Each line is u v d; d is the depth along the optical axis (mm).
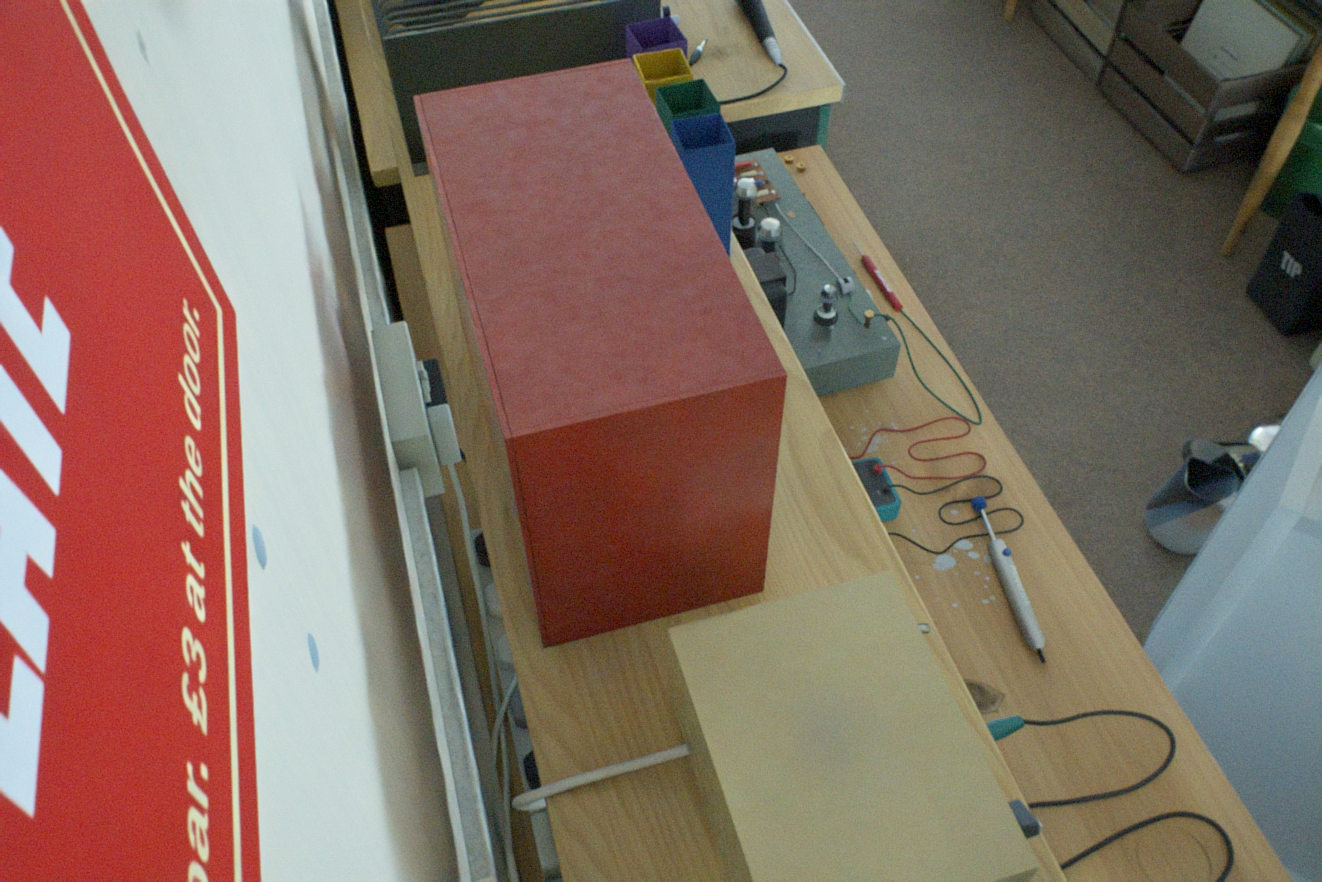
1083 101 3054
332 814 329
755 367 565
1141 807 1022
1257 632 1428
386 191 1581
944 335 2498
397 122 1053
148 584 199
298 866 272
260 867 223
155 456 221
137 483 207
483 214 645
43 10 221
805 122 1699
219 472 265
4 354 161
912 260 2658
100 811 157
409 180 997
